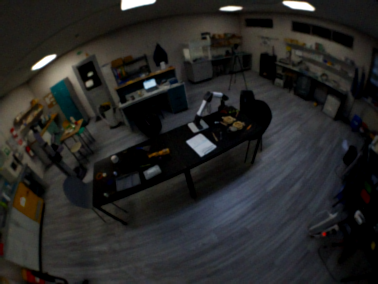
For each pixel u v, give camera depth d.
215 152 1.446
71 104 3.468
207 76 4.796
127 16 2.222
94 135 3.600
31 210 1.421
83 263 1.135
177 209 1.753
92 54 3.405
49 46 1.449
